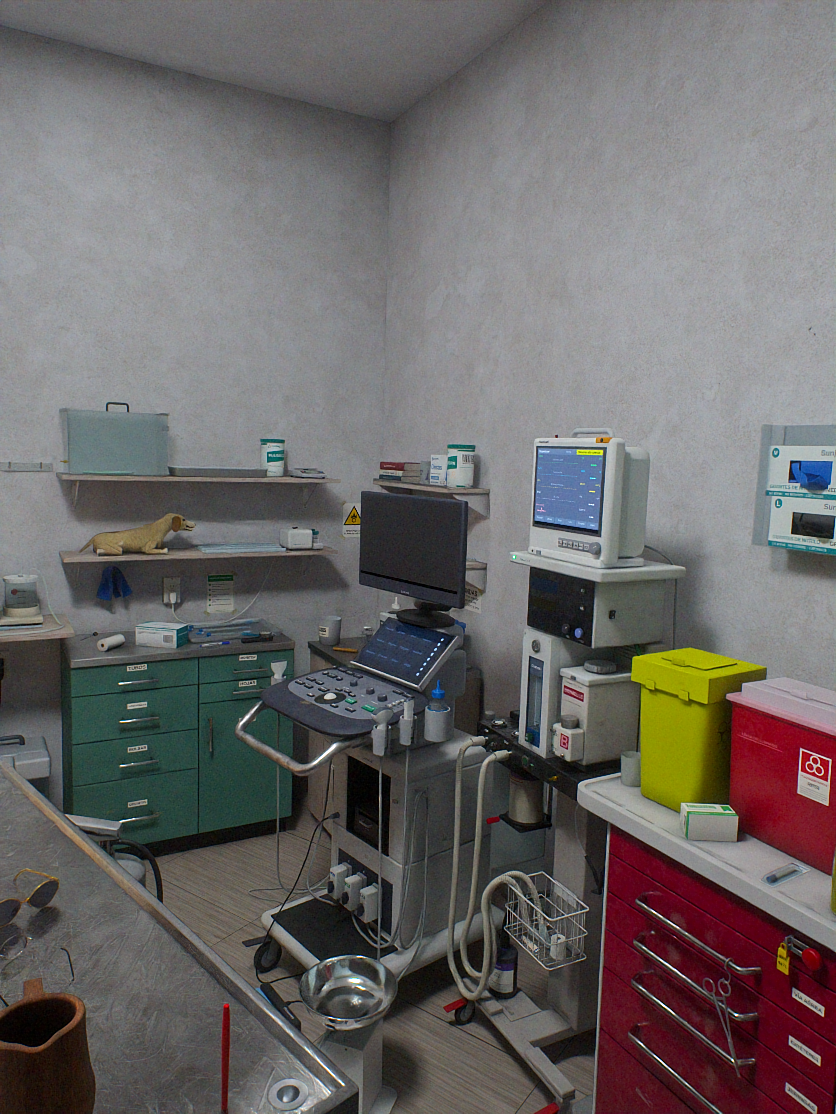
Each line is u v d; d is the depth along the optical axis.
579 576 2.115
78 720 3.266
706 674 1.782
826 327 2.005
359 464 4.157
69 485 3.556
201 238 3.675
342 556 4.178
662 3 2.448
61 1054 0.983
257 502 3.941
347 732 2.338
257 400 3.879
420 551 2.649
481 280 3.339
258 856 3.577
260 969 2.784
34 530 3.517
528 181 3.042
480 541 3.405
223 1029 1.093
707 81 2.306
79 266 3.469
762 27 2.149
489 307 3.293
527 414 3.087
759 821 1.736
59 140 3.383
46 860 1.729
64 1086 0.987
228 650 3.493
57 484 3.534
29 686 3.587
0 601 3.493
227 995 1.328
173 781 3.471
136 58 3.462
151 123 3.528
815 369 2.033
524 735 2.380
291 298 3.892
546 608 2.295
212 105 3.630
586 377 2.783
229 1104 1.116
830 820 1.596
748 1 2.186
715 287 2.295
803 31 2.048
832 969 1.445
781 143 2.104
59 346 3.472
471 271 3.404
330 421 4.057
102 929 1.495
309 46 3.293
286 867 3.491
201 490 3.813
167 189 3.588
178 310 3.668
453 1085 2.345
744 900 1.591
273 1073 1.171
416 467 3.649
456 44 3.236
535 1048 2.315
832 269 1.988
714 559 2.323
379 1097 2.275
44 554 3.546
